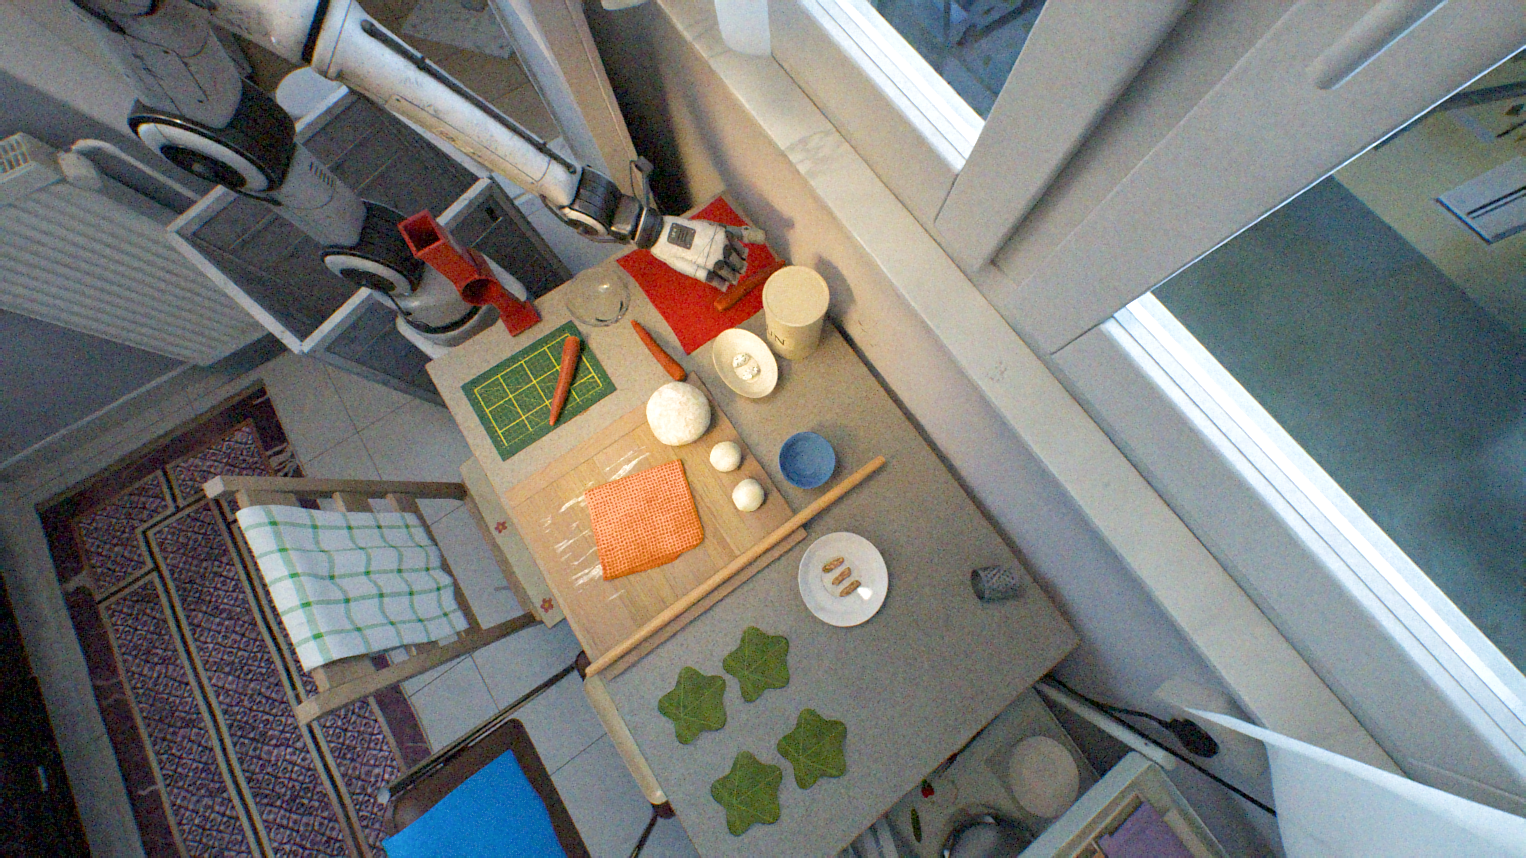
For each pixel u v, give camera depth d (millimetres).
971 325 528
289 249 1157
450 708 1380
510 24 1191
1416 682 348
